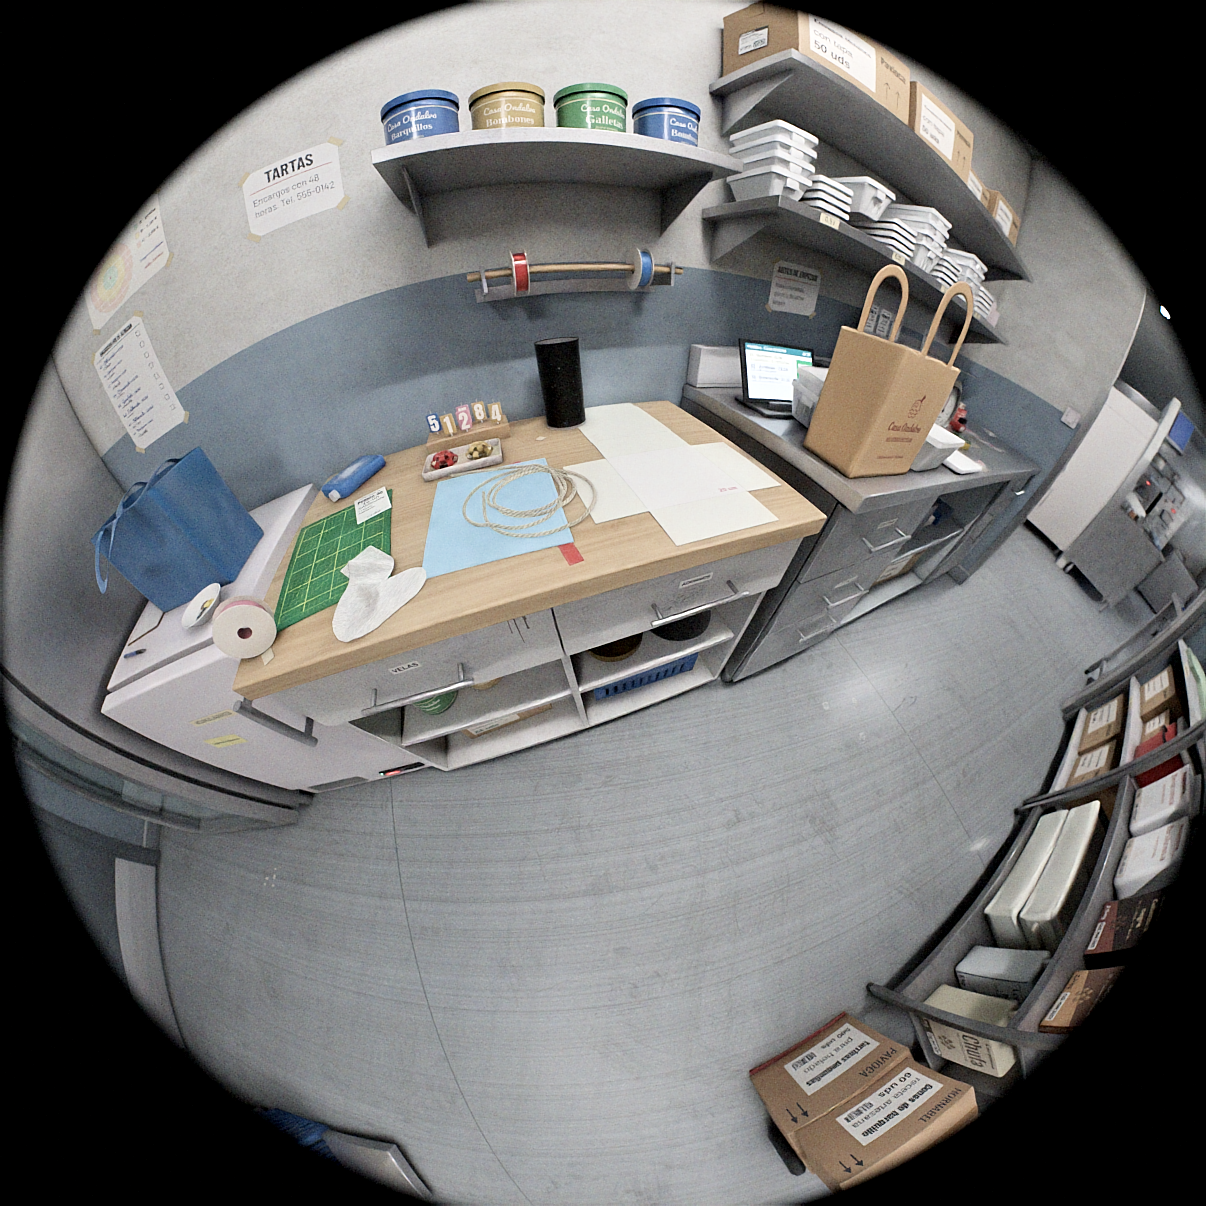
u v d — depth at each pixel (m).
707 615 0.928
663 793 0.963
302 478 0.617
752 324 0.735
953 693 1.112
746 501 0.507
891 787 0.906
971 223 0.332
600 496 0.510
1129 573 1.028
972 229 0.359
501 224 0.406
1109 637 1.210
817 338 0.809
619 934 0.698
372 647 0.343
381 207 0.291
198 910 0.444
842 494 0.495
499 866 0.810
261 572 0.428
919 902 0.638
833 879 0.747
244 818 0.593
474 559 0.419
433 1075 0.355
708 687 1.199
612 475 0.553
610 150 0.248
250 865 0.648
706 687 1.199
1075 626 1.310
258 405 0.443
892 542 0.619
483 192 0.342
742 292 0.653
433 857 0.807
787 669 1.237
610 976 0.619
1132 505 0.973
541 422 0.741
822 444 0.517
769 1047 0.441
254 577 0.416
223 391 0.373
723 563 0.529
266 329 0.347
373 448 0.660
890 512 0.585
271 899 0.598
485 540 0.444
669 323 0.685
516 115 0.182
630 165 0.301
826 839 0.830
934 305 0.679
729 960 0.634
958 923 0.494
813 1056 0.363
